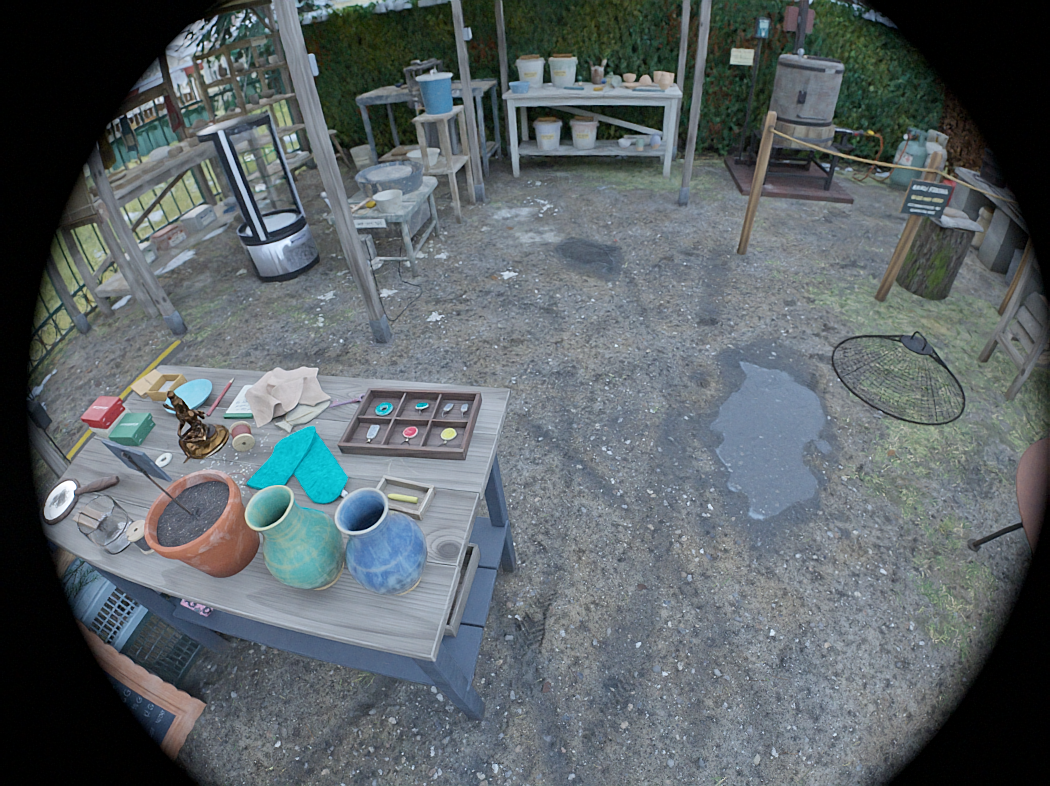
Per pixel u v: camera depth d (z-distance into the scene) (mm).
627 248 3115
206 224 3342
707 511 1583
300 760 1064
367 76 4597
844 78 3914
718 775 1014
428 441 867
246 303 2863
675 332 2370
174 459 866
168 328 2715
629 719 1130
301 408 939
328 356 2369
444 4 4074
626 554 1483
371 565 564
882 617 1258
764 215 3483
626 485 1682
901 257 2311
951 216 2325
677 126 4370
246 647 1289
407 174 2918
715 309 2513
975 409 1854
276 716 1146
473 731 1126
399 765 1065
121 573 675
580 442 1847
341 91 4775
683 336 2341
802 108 3407
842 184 4063
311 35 4328
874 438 1775
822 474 1665
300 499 785
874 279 2716
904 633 1212
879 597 1304
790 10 3422
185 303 2945
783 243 3105
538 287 2781
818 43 3727
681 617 1322
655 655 1247
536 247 3193
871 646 1200
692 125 3233
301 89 1565
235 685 1203
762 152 2523
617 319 2484
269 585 666
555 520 1589
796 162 4573
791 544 1468
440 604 641
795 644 1233
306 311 2726
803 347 2232
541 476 1731
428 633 611
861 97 4213
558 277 2852
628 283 2764
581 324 2466
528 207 3769
